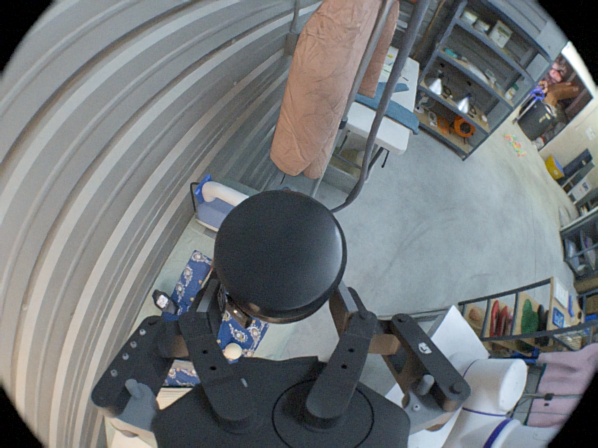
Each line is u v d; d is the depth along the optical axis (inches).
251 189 26.82
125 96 11.17
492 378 15.23
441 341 25.26
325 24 10.08
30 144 6.14
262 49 23.61
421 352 3.17
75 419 12.64
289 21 24.40
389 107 41.91
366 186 70.10
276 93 36.36
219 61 18.55
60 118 7.35
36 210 7.69
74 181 10.30
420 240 66.24
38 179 7.28
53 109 6.74
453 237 68.58
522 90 50.21
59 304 11.09
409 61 52.89
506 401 12.41
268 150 51.17
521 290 36.93
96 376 17.19
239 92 25.45
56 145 7.77
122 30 7.49
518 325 34.71
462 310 56.78
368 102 41.01
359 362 2.91
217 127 25.28
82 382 14.34
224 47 18.47
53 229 10.07
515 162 95.87
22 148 5.65
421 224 68.29
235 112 27.44
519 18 26.82
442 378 2.55
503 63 47.76
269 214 4.63
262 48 23.45
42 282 9.39
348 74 12.97
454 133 82.38
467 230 70.64
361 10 8.97
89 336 15.51
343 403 2.16
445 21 48.18
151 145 16.48
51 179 8.26
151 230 22.12
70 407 11.54
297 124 17.97
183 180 24.13
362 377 50.67
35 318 8.47
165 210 24.51
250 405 2.12
